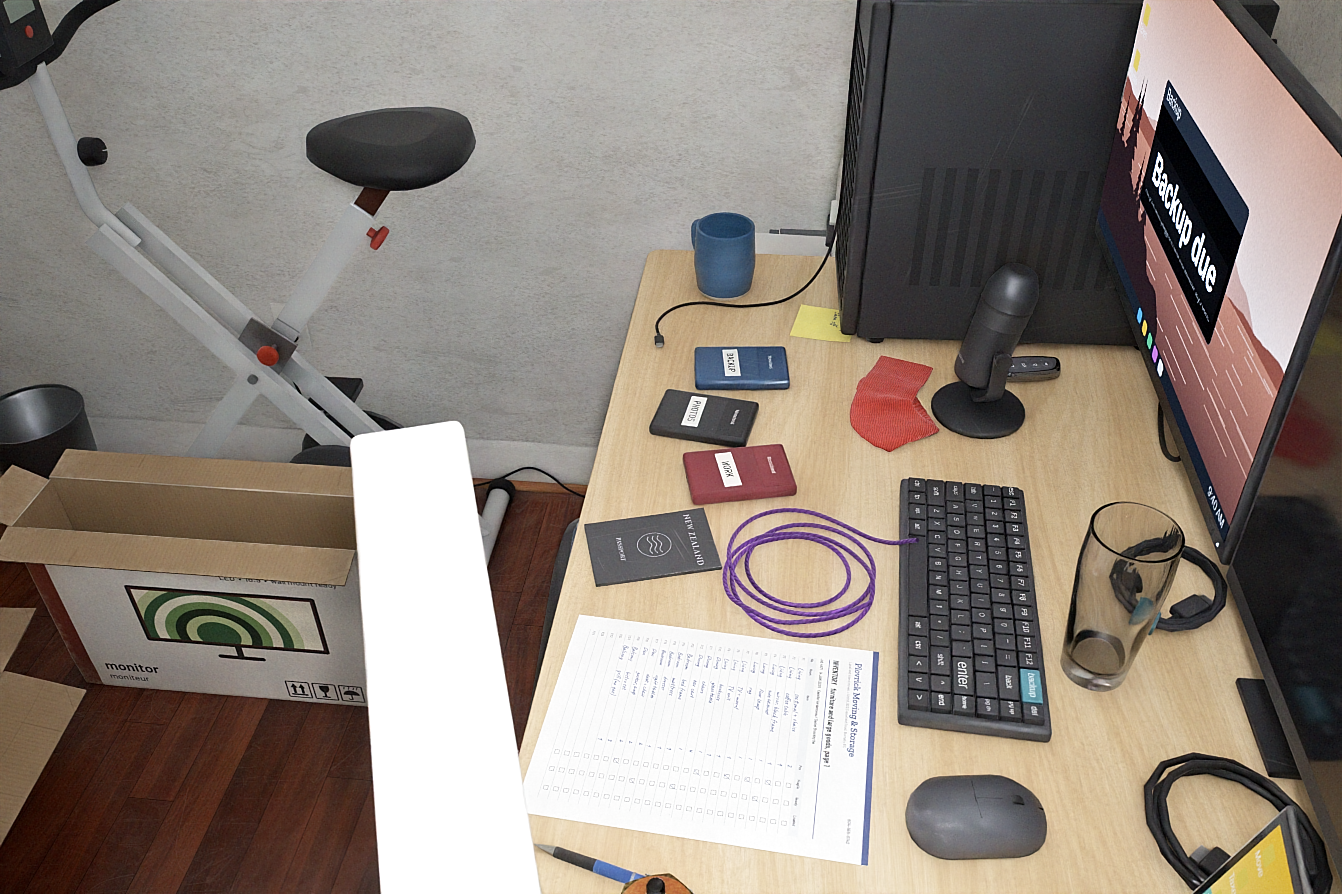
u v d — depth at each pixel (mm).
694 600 1091
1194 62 969
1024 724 953
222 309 2148
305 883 1871
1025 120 1235
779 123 2059
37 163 2277
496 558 2463
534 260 2290
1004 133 1246
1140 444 1271
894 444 1263
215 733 2109
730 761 947
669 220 2203
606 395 2480
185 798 2000
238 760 2061
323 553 1894
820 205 2149
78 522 2121
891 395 1332
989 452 1262
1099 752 950
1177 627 1046
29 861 1907
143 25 2076
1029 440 1278
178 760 2063
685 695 1001
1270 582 774
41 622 2331
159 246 2077
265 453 2676
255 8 2033
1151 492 1207
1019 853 866
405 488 523
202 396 2607
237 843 1930
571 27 1993
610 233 2234
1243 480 827
